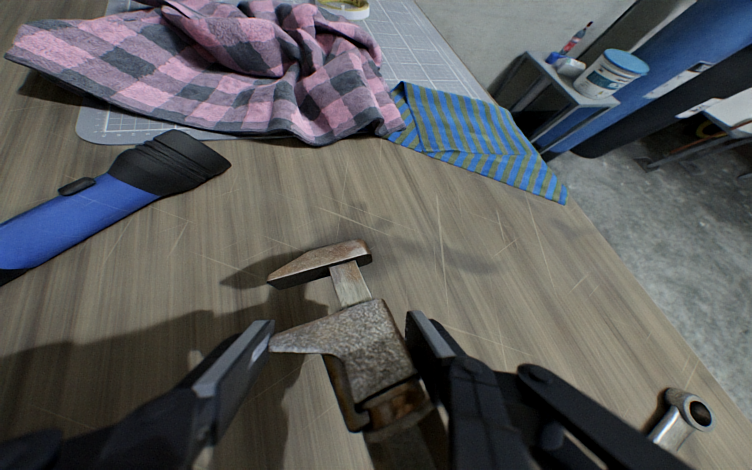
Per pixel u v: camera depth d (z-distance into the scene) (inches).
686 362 7.01
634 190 63.36
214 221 6.34
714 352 44.20
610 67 30.37
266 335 3.21
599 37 37.89
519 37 36.62
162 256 5.70
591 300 7.40
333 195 7.43
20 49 5.90
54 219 4.67
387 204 7.66
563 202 9.23
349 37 9.78
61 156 6.38
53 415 4.17
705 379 6.87
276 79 9.16
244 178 7.12
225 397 2.17
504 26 34.13
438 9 29.64
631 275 8.19
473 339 6.16
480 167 9.28
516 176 9.43
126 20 8.34
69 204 4.77
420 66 11.92
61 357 4.54
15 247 4.45
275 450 4.49
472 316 6.44
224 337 5.17
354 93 7.29
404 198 7.90
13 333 4.57
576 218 9.00
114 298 5.13
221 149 7.45
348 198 7.49
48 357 4.51
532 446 2.08
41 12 8.80
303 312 5.70
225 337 5.18
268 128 7.26
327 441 4.69
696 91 42.35
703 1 29.19
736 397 40.77
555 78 35.72
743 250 60.08
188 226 6.15
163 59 7.84
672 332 7.41
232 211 6.56
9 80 7.18
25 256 4.59
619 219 56.74
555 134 51.78
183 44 8.17
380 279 6.44
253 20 7.36
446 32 33.00
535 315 6.81
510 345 6.27
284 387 4.96
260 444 4.49
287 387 4.97
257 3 8.87
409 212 7.67
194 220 6.25
